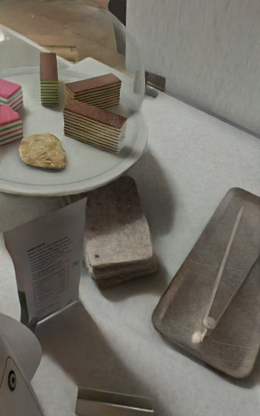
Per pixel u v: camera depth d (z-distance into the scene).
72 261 0.375
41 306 0.400
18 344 0.263
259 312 0.502
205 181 0.664
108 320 0.470
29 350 0.268
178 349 0.457
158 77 0.824
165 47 0.763
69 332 0.453
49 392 0.407
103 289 0.497
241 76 0.706
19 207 0.570
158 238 0.566
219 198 0.640
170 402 0.416
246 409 0.422
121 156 0.537
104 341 0.452
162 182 0.648
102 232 0.505
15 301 0.470
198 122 0.781
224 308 0.474
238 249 0.568
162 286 0.512
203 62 0.734
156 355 0.449
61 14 3.172
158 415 0.406
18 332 0.271
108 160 0.503
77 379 0.419
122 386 0.421
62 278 0.385
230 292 0.517
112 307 0.482
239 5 0.622
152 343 0.458
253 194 0.638
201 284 0.519
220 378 0.441
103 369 0.430
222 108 0.781
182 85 0.802
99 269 0.479
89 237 0.496
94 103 0.586
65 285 0.399
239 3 0.620
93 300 0.485
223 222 0.601
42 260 0.343
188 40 0.721
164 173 0.663
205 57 0.724
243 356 0.459
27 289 0.361
